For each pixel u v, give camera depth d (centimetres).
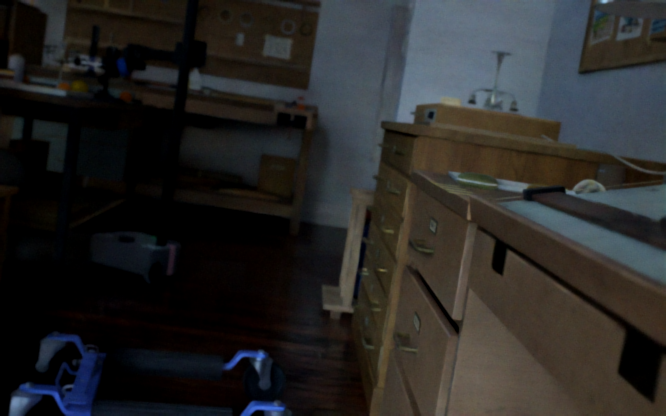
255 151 623.9
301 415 225.8
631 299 52.8
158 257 351.8
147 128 580.6
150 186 545.7
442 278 125.1
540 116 369.4
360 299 316.7
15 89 308.1
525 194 104.7
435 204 141.4
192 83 600.8
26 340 252.6
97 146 538.6
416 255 154.0
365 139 626.1
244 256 448.2
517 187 144.4
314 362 276.0
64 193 313.3
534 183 217.2
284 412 189.8
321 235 572.1
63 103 305.5
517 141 225.1
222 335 290.9
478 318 111.9
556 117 345.2
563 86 342.0
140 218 523.0
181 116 350.9
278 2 611.9
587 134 303.9
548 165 227.2
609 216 80.7
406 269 164.3
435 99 375.4
